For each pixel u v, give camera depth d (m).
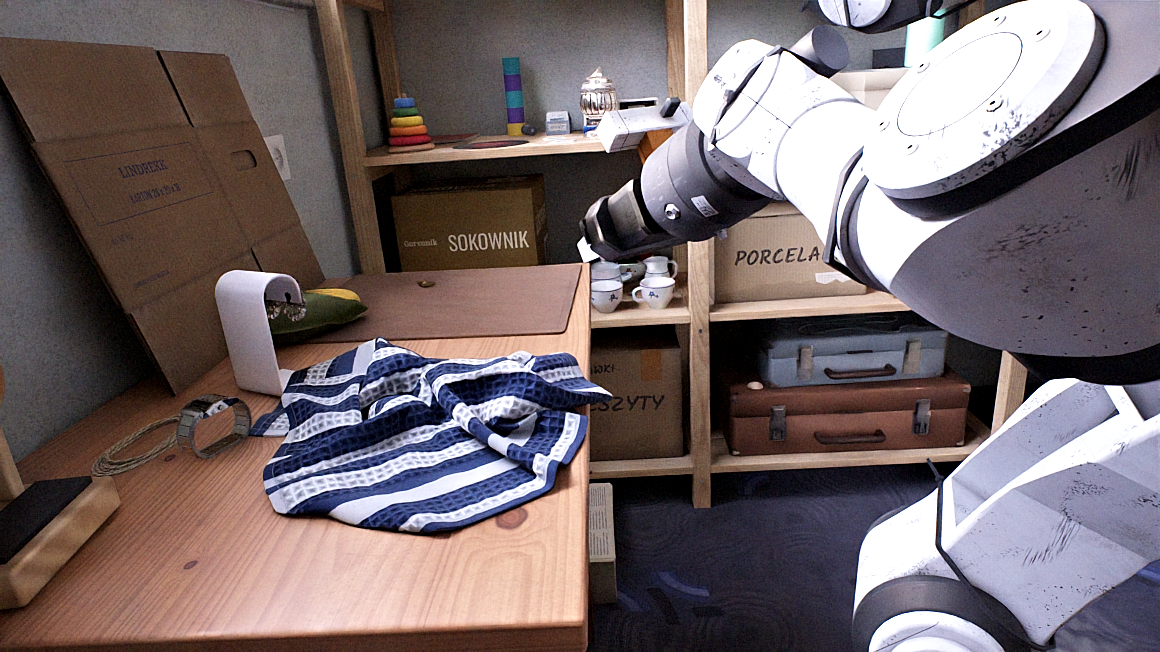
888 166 0.237
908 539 0.664
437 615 0.425
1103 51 0.204
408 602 0.438
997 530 0.583
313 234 1.404
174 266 0.825
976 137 0.210
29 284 0.704
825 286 1.669
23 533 0.474
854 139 0.325
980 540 0.591
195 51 1.023
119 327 0.831
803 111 0.393
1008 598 0.598
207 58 1.033
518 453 0.564
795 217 1.615
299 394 0.683
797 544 1.634
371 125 1.806
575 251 2.028
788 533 1.674
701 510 1.785
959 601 0.598
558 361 0.725
